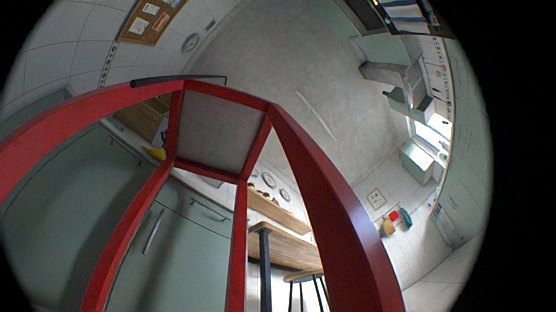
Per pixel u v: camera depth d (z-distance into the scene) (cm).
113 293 18.1
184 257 40.5
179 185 59.0
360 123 207.4
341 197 9.3
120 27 37.2
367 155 244.2
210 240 52.0
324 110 204.1
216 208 65.4
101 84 58.7
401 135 178.4
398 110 118.3
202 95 42.3
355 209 8.6
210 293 36.5
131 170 45.9
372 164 256.1
